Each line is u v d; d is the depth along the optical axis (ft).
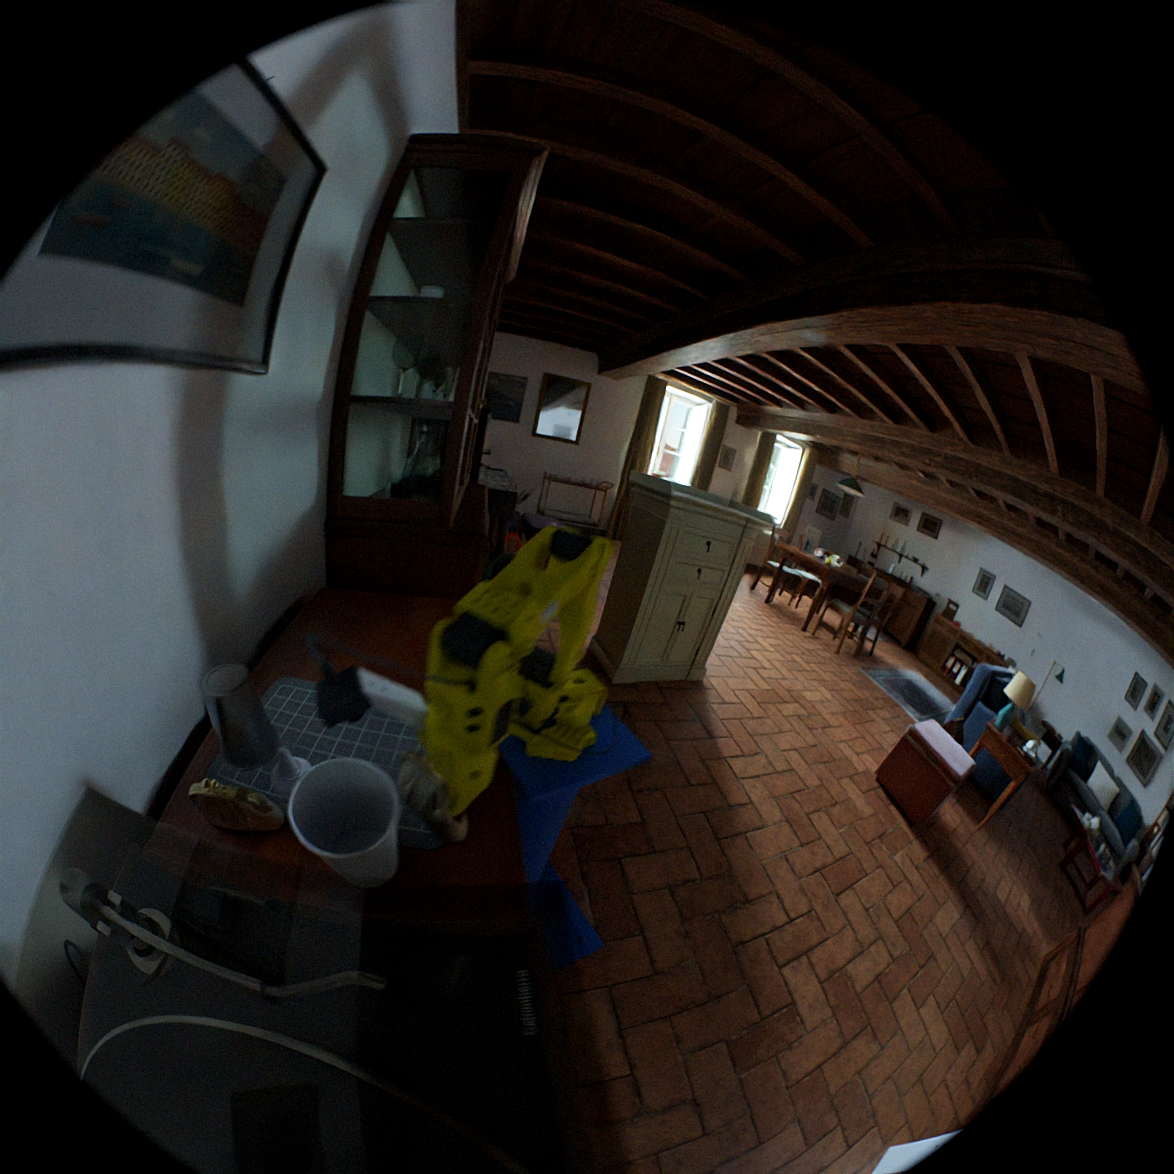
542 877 3.051
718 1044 1.556
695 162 1.744
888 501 15.256
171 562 0.955
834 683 8.138
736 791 4.463
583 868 3.243
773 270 3.309
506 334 11.704
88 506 0.467
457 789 0.800
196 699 1.178
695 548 5.530
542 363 12.538
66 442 0.301
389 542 2.786
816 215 1.768
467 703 0.760
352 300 1.784
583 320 9.274
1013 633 7.674
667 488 4.763
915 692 8.861
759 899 2.963
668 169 1.969
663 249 4.248
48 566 0.343
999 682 4.497
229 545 1.374
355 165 0.784
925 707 7.966
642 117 1.156
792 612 13.191
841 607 10.079
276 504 1.784
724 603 6.198
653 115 1.081
